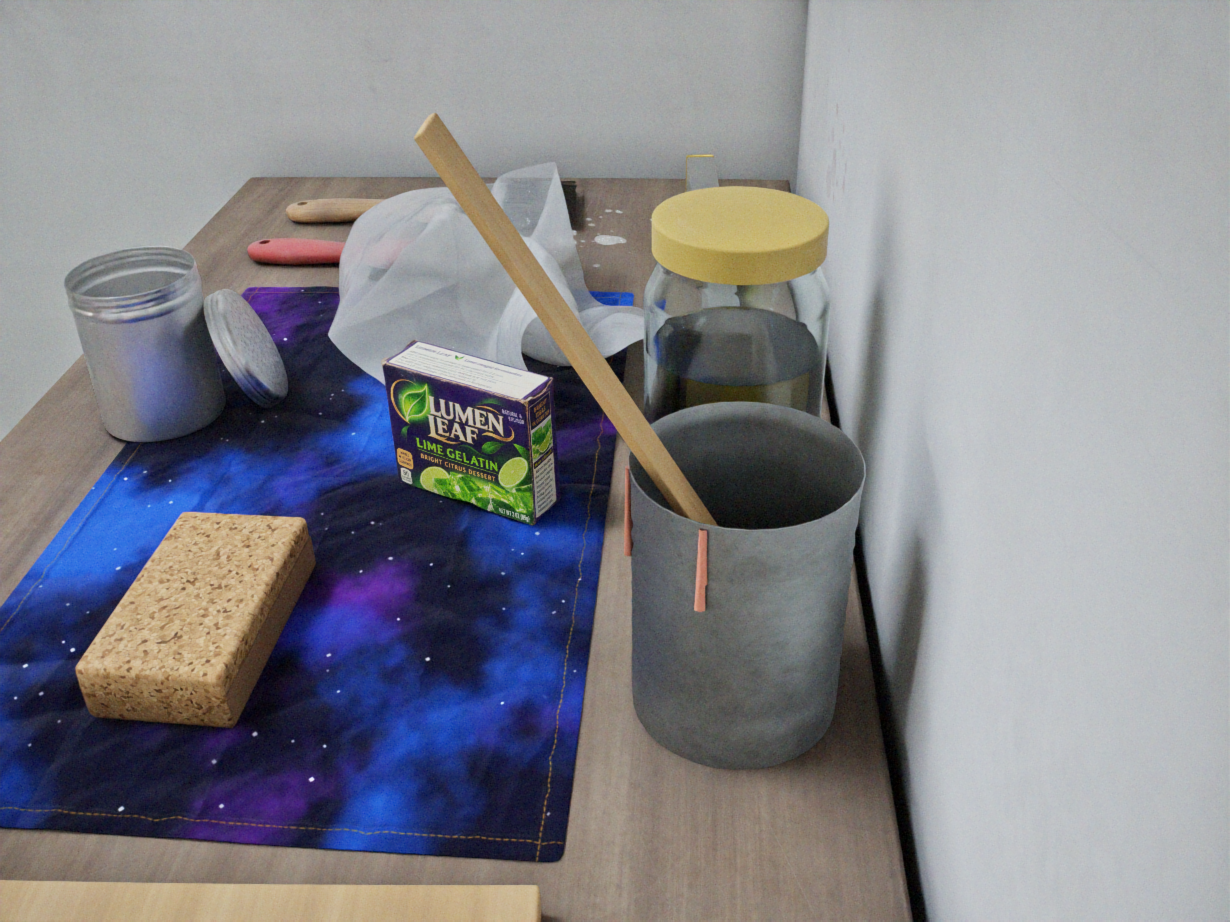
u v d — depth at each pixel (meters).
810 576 0.409
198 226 1.092
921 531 0.443
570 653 0.508
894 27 0.526
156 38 0.998
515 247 0.384
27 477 0.633
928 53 0.446
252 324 0.680
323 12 0.977
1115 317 0.242
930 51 0.443
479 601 0.538
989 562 0.341
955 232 0.395
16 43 1.007
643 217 0.937
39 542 0.582
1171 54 0.214
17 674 0.499
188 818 0.433
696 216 0.531
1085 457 0.259
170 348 0.634
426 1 0.967
